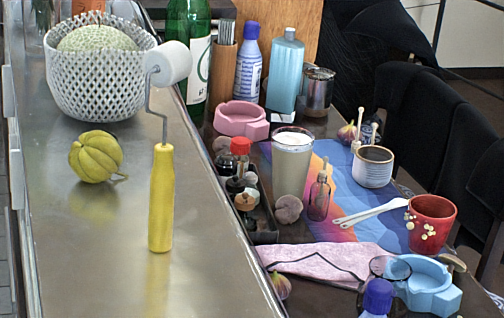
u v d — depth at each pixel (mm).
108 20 1491
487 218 2191
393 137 2553
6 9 1866
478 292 1619
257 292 1079
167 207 1105
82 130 1412
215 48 2118
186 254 1136
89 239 1146
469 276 1661
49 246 1124
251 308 1050
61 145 1362
